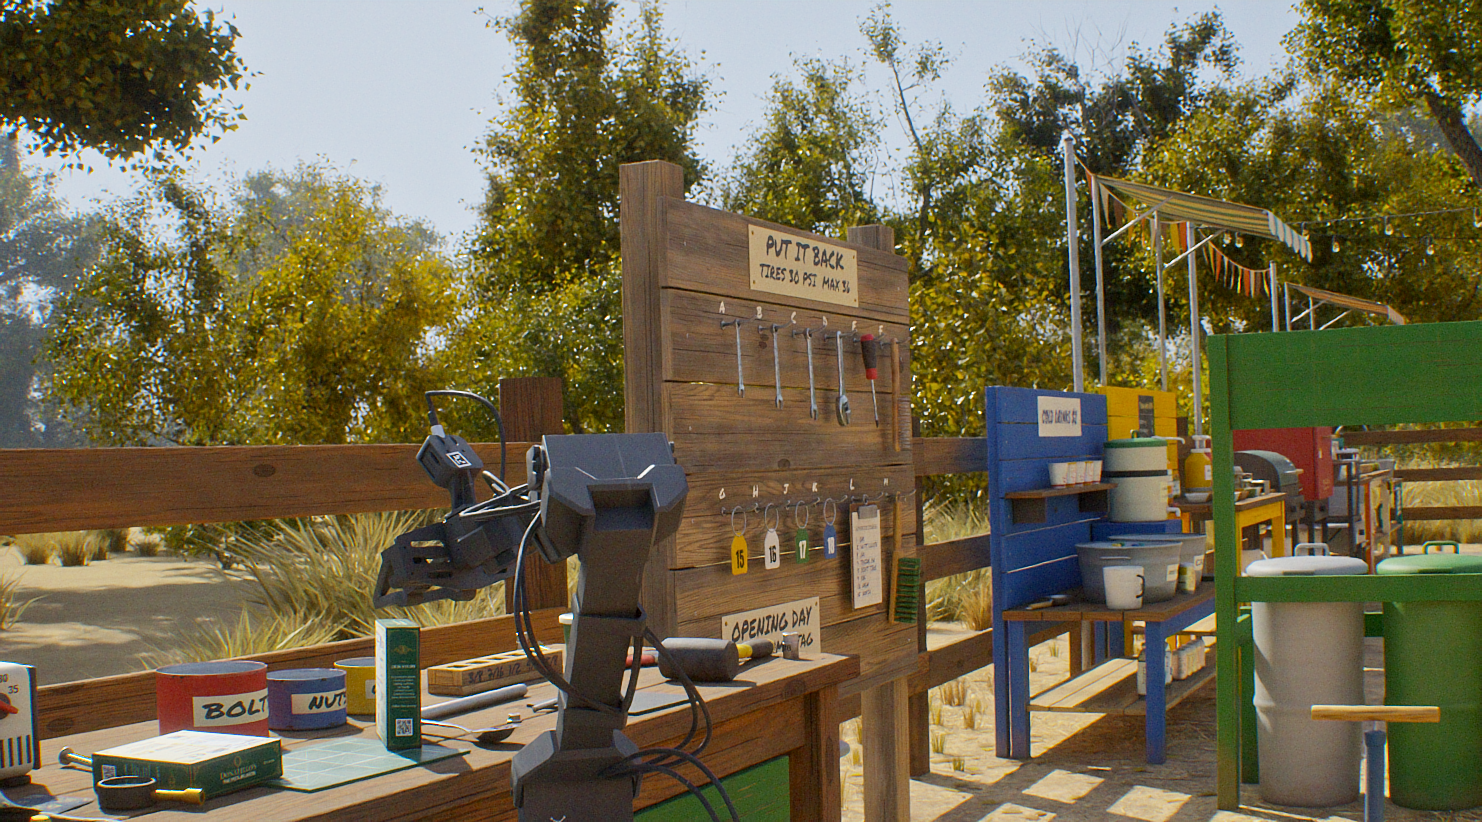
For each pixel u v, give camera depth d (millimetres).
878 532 3721
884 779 3923
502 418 3772
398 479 3238
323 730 1851
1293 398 4918
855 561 3598
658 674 2295
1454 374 4694
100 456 2560
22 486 2417
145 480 2645
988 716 7004
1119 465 7077
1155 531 6959
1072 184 7529
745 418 3228
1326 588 4851
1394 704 4840
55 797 1441
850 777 5780
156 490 2666
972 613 10664
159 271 25336
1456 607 4717
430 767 1616
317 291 26161
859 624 3687
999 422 6087
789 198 29272
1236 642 4995
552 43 34377
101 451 2563
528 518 1371
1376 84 41817
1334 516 11050
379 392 26864
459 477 1481
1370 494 12568
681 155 33535
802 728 2384
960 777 5702
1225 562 4985
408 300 25598
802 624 3414
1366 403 4814
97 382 24441
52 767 1607
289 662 2932
